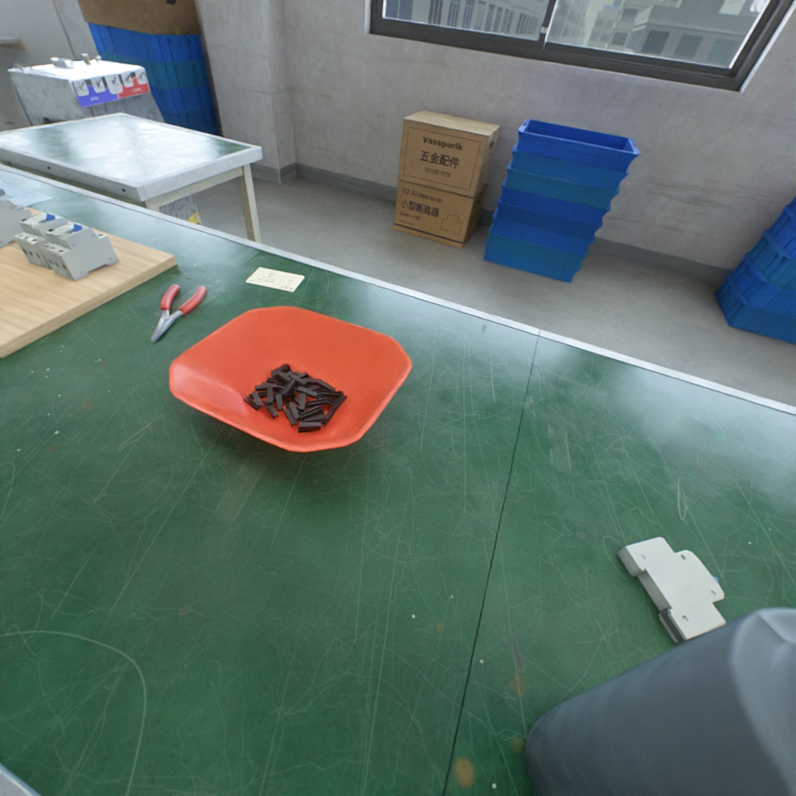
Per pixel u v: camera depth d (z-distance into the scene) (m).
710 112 2.049
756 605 0.365
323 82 2.686
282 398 0.472
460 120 2.319
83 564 0.332
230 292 0.650
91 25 2.521
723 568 0.388
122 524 0.359
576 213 2.095
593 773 0.196
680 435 0.516
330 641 0.310
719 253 2.435
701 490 0.454
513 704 0.293
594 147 1.879
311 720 0.275
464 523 0.395
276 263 0.735
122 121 1.322
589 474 0.455
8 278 0.586
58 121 1.443
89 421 0.437
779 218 2.081
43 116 1.458
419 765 0.264
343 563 0.354
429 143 2.225
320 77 2.672
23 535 0.344
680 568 0.365
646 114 2.150
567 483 0.442
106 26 2.474
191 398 0.408
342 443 0.352
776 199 2.169
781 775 0.113
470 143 2.144
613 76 2.103
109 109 1.612
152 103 1.771
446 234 2.533
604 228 2.595
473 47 2.310
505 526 0.397
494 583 0.355
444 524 0.392
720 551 0.401
